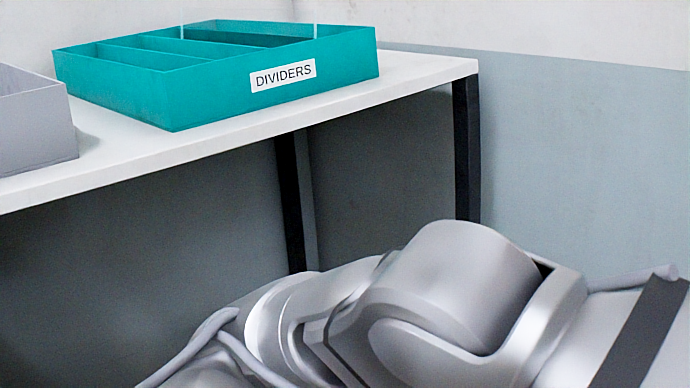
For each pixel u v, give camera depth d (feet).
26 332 3.137
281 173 3.745
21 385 3.150
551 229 2.484
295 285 0.983
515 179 2.612
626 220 2.154
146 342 3.500
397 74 2.383
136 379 3.498
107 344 3.379
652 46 1.944
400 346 0.624
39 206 3.104
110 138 2.014
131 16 3.225
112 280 3.349
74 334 3.274
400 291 0.630
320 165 3.819
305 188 3.918
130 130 2.080
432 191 3.069
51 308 3.193
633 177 2.103
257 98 2.119
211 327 1.005
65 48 2.919
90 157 1.837
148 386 0.836
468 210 2.573
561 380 0.510
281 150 3.691
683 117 1.884
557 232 2.458
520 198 2.606
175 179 3.463
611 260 2.235
